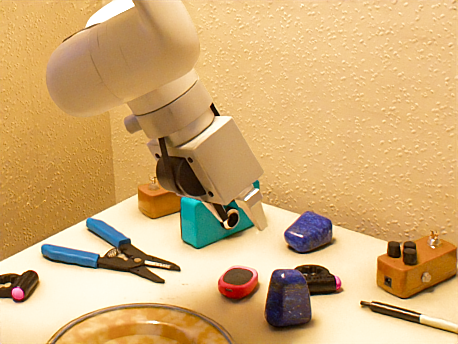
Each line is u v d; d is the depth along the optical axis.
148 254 1.105
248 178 0.868
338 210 1.174
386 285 0.979
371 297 0.974
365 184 1.135
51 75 0.802
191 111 0.860
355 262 1.049
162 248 1.118
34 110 1.343
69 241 1.155
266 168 1.246
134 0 0.741
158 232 1.160
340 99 1.133
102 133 1.452
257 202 0.865
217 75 1.272
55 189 1.395
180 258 1.090
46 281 1.060
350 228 1.166
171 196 1.202
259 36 1.203
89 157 1.438
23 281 1.026
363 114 1.114
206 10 1.260
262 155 1.246
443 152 1.047
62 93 0.796
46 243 1.120
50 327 0.965
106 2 1.404
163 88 0.853
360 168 1.135
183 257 1.092
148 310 0.952
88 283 1.049
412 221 1.098
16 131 1.324
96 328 0.929
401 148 1.086
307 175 1.197
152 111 0.866
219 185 0.855
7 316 0.993
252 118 1.244
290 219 1.168
